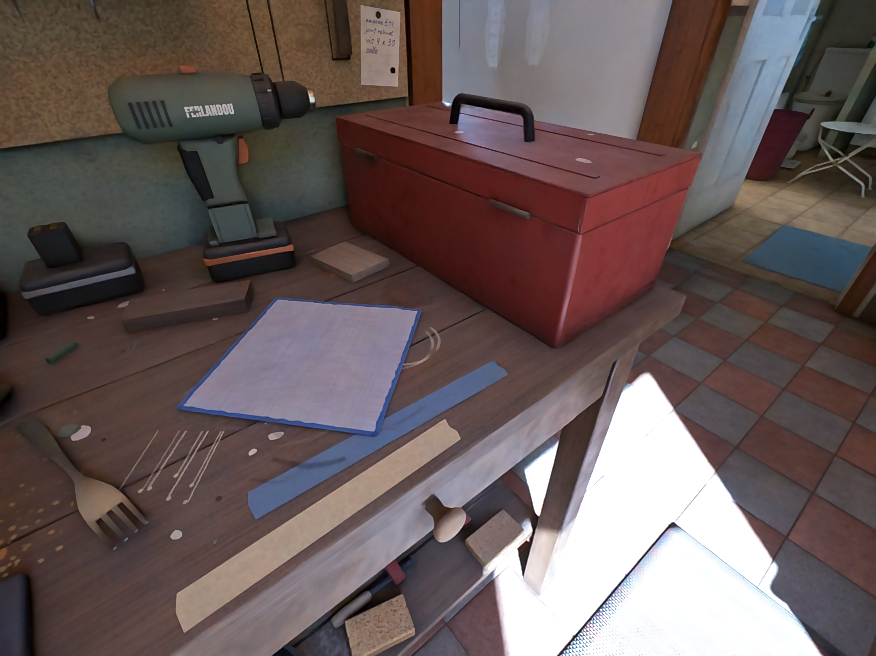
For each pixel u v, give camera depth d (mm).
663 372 1566
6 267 515
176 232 613
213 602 244
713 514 1122
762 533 1080
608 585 986
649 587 975
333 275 551
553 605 953
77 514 289
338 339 438
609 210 358
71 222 533
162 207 587
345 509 289
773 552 1042
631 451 1286
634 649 880
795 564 1019
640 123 1537
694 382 1523
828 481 1198
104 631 233
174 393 381
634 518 1115
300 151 669
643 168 380
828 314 1856
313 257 568
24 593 242
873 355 1633
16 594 239
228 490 302
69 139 486
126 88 407
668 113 1394
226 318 475
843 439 1318
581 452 653
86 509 285
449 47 2101
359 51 639
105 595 248
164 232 603
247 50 551
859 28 3801
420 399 371
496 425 348
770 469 1231
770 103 2448
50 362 411
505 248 424
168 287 531
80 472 314
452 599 785
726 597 957
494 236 430
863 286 1767
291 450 330
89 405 370
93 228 550
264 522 283
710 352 1656
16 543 273
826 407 1421
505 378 392
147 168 556
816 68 4109
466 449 329
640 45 1440
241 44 544
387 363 407
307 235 653
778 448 1290
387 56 669
